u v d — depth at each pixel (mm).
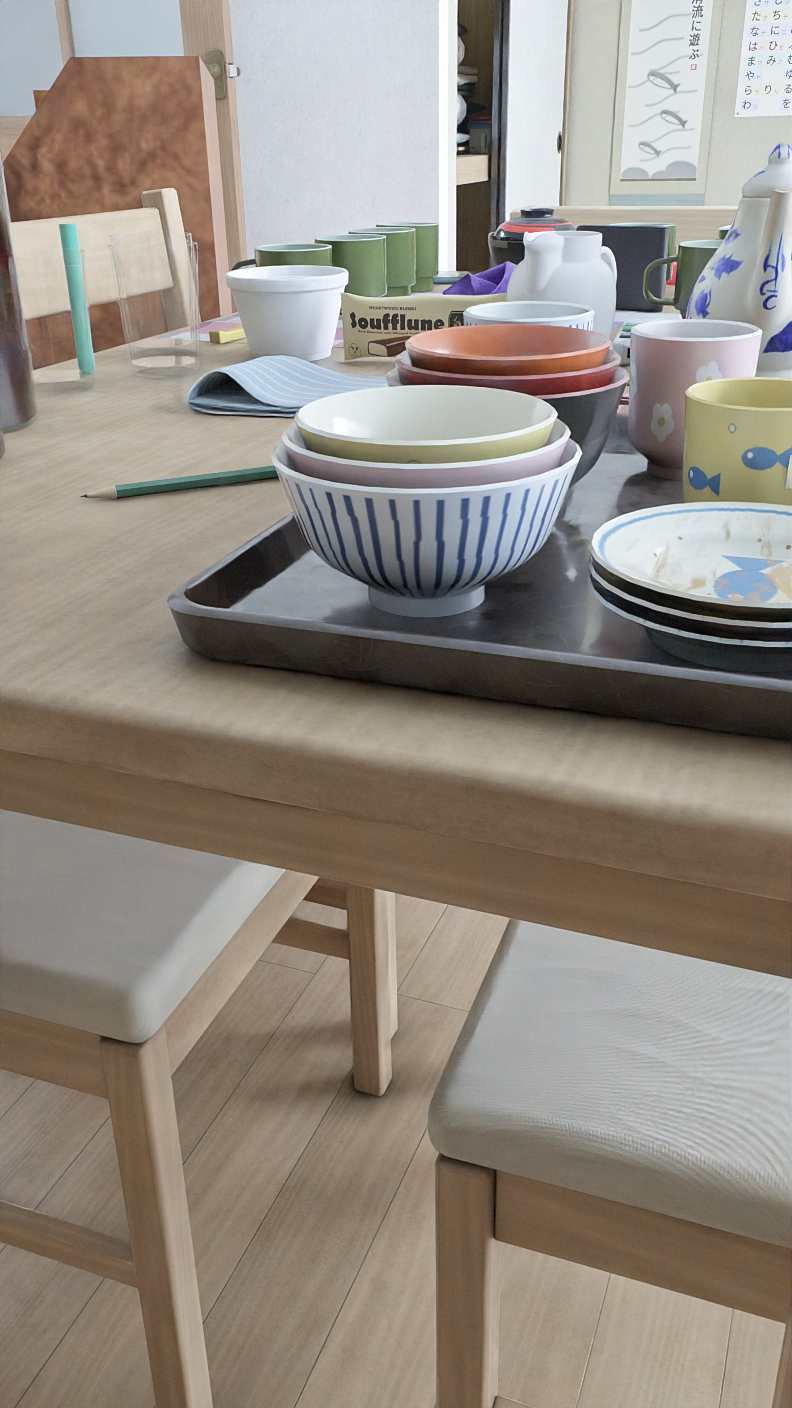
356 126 2918
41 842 905
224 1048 1358
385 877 507
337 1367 1009
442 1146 663
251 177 3069
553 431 514
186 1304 878
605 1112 648
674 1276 657
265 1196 1169
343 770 423
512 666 435
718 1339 1026
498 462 456
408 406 550
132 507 697
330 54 2871
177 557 613
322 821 507
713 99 5200
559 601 529
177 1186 836
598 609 519
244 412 915
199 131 1866
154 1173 806
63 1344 1034
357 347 1112
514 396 531
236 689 467
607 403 592
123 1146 803
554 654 429
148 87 1832
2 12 3027
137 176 1883
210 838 536
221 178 2810
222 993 878
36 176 1868
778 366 941
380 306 1084
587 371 578
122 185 1887
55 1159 1217
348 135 2934
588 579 490
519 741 423
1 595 567
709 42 5113
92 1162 1213
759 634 439
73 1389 997
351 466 458
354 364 1106
